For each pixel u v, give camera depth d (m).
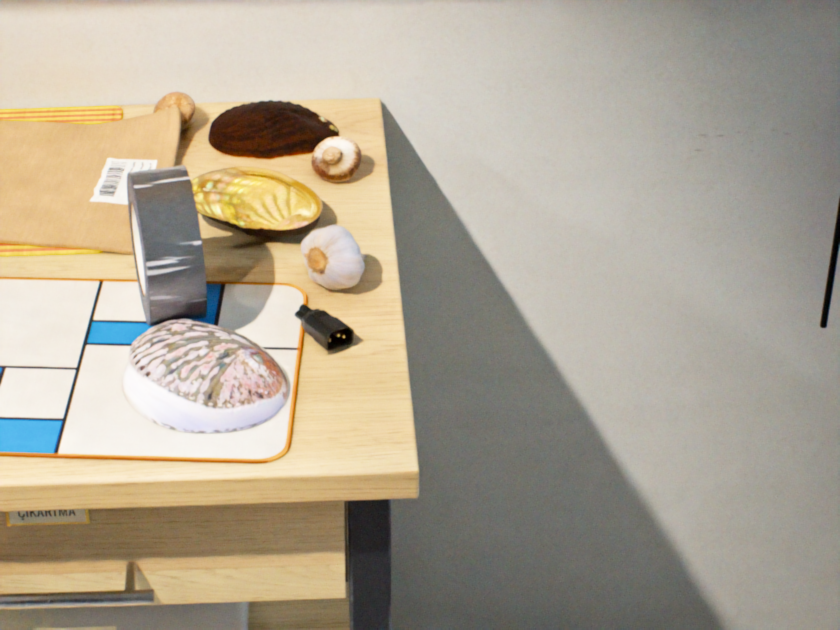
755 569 2.490
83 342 1.696
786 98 2.091
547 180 2.129
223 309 1.738
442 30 2.014
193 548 1.641
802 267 2.221
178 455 1.577
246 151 1.947
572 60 2.045
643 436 2.348
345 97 2.051
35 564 1.639
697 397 2.319
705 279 2.221
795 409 2.342
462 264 2.184
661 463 2.375
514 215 2.152
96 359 1.677
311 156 1.952
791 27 2.041
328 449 1.590
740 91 2.082
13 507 1.562
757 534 2.455
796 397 2.331
